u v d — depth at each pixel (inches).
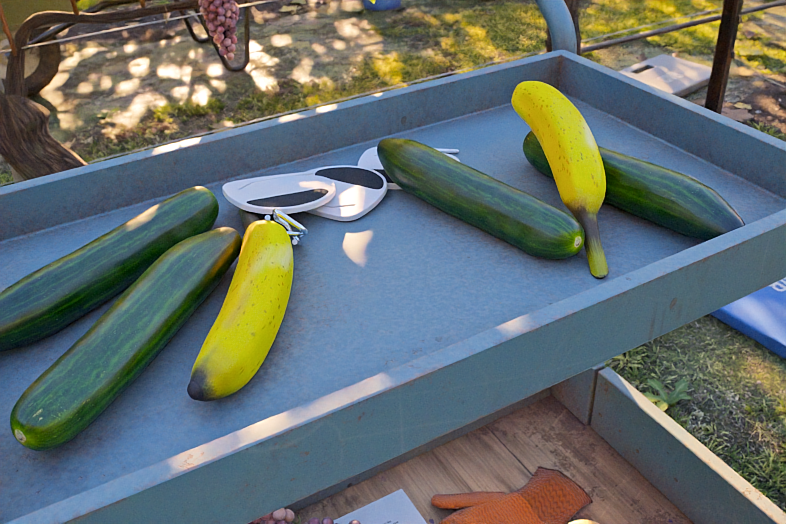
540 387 16.77
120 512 12.57
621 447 37.13
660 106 25.67
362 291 19.49
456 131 27.36
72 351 15.57
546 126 21.90
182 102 117.10
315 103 113.41
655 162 24.78
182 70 129.31
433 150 22.44
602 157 22.19
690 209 19.98
